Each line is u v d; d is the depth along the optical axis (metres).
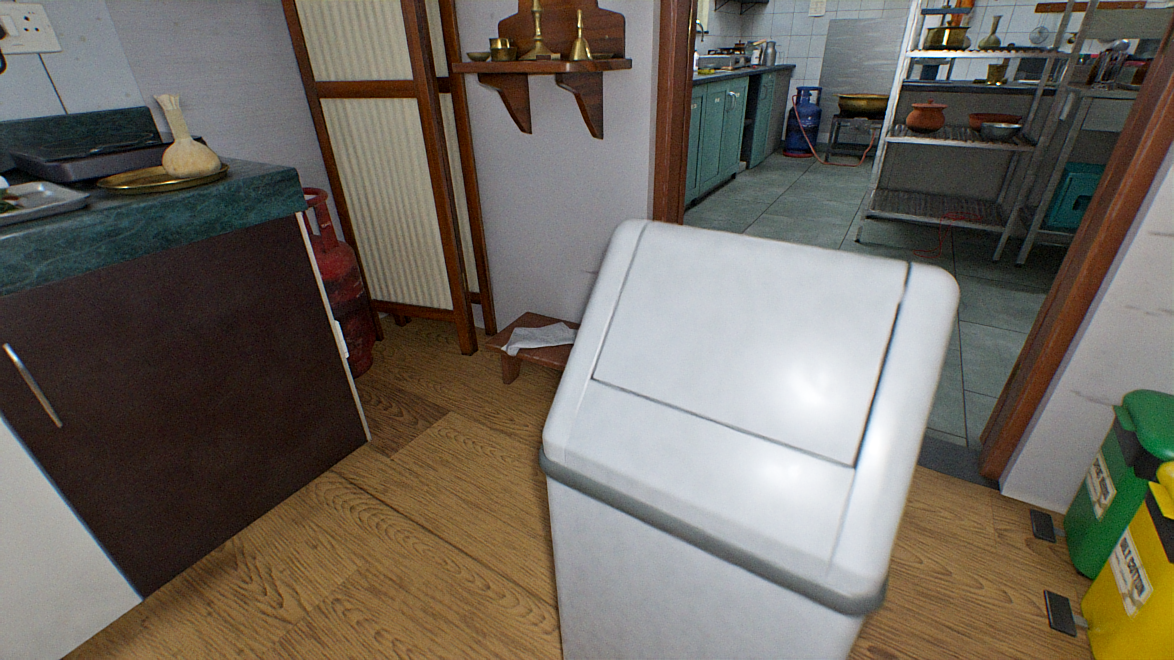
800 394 0.446
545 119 1.511
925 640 0.959
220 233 0.990
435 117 1.496
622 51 1.285
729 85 3.586
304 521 1.241
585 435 0.521
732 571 0.471
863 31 4.710
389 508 1.273
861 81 4.891
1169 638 0.780
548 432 0.541
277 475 1.241
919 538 1.161
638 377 0.513
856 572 0.395
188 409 1.031
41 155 0.979
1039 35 4.096
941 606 1.017
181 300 0.974
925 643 0.955
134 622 1.016
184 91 1.413
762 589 0.460
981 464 1.329
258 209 1.040
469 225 1.828
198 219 0.951
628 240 0.560
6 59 1.108
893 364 0.421
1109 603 0.896
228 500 1.148
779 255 0.486
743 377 0.470
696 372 0.490
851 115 4.655
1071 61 2.124
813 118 4.899
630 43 1.280
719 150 3.763
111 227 0.842
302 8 1.452
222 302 1.039
